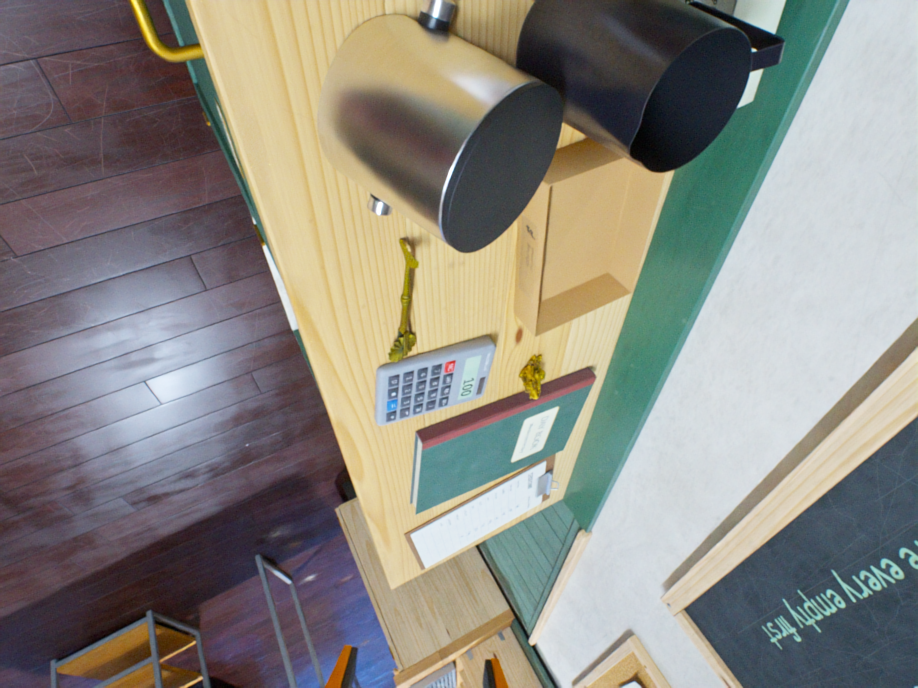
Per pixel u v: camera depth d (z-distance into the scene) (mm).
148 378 1564
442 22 325
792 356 538
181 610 2633
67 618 2214
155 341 1488
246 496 2218
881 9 365
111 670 2587
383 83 306
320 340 495
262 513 2368
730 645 808
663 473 829
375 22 321
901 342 437
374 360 552
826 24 387
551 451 909
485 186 321
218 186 1273
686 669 994
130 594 2315
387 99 305
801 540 600
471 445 745
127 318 1398
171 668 2464
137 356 1493
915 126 373
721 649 835
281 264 417
